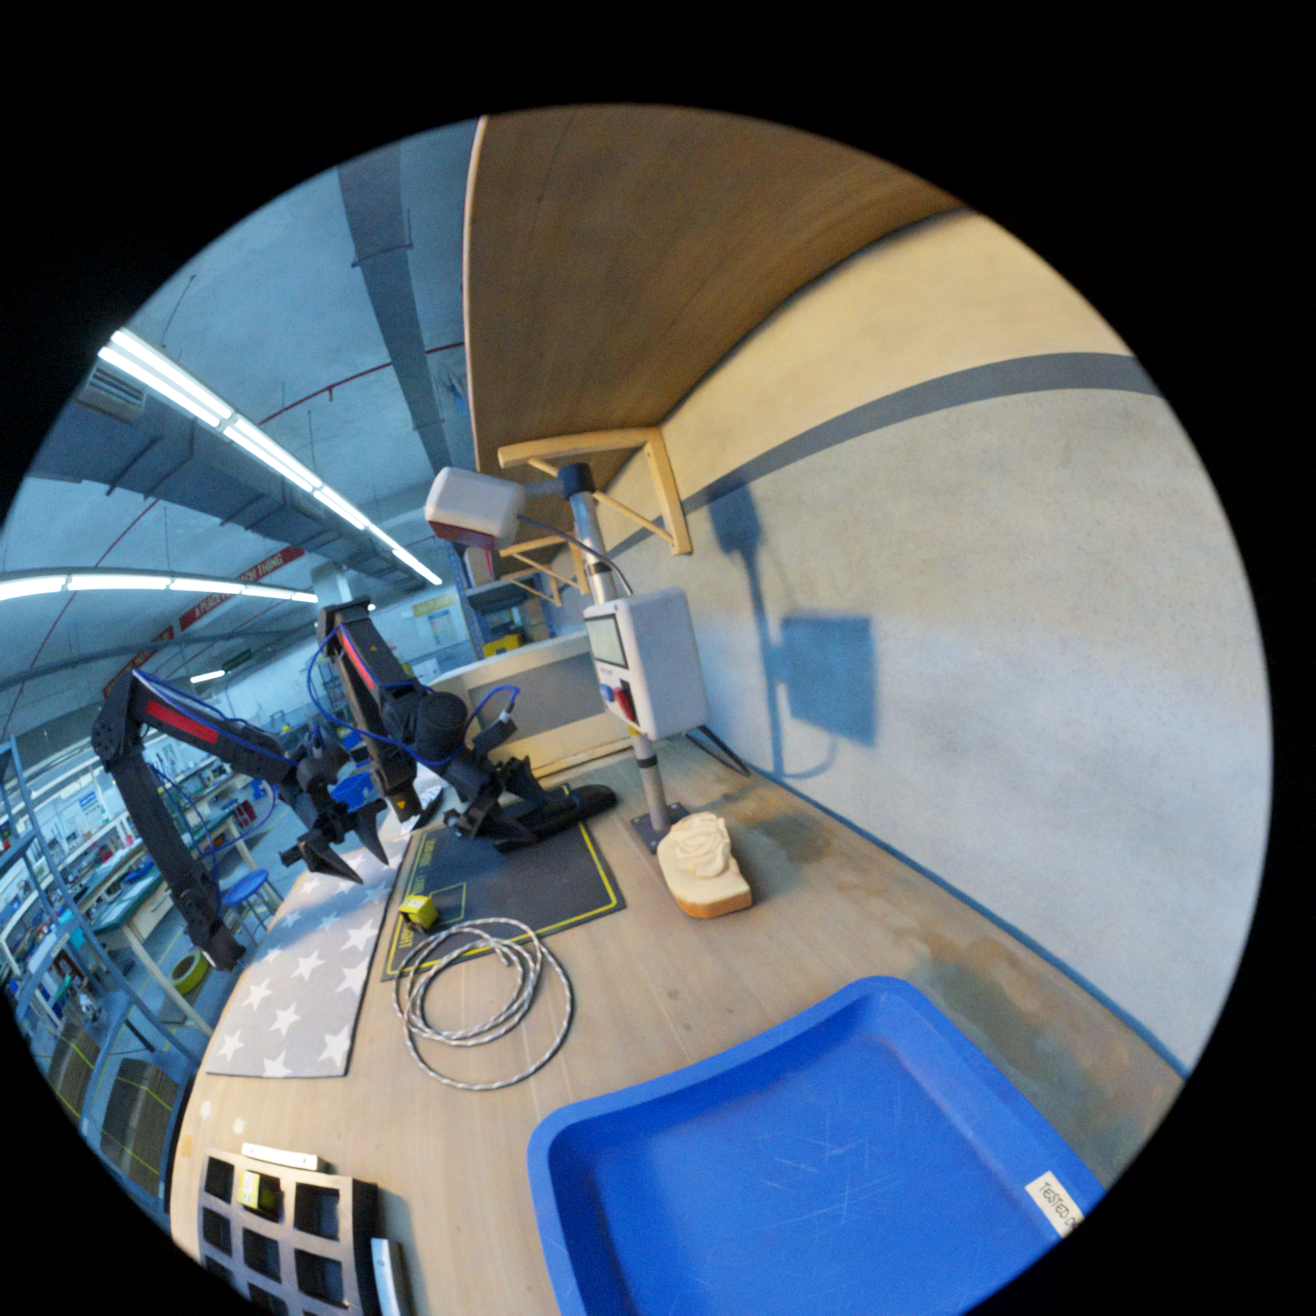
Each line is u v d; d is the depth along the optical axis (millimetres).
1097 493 64
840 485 256
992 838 222
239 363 716
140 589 1981
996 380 81
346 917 432
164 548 1810
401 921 412
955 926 224
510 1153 163
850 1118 137
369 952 363
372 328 1132
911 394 146
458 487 274
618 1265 86
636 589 816
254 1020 259
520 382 277
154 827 274
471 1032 258
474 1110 195
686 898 325
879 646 295
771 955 274
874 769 348
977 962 187
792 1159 128
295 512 2138
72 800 2489
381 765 629
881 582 265
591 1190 135
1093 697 118
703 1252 87
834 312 143
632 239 100
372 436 2451
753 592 445
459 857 526
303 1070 211
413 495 4009
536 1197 117
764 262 117
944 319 77
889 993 180
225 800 6601
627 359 271
